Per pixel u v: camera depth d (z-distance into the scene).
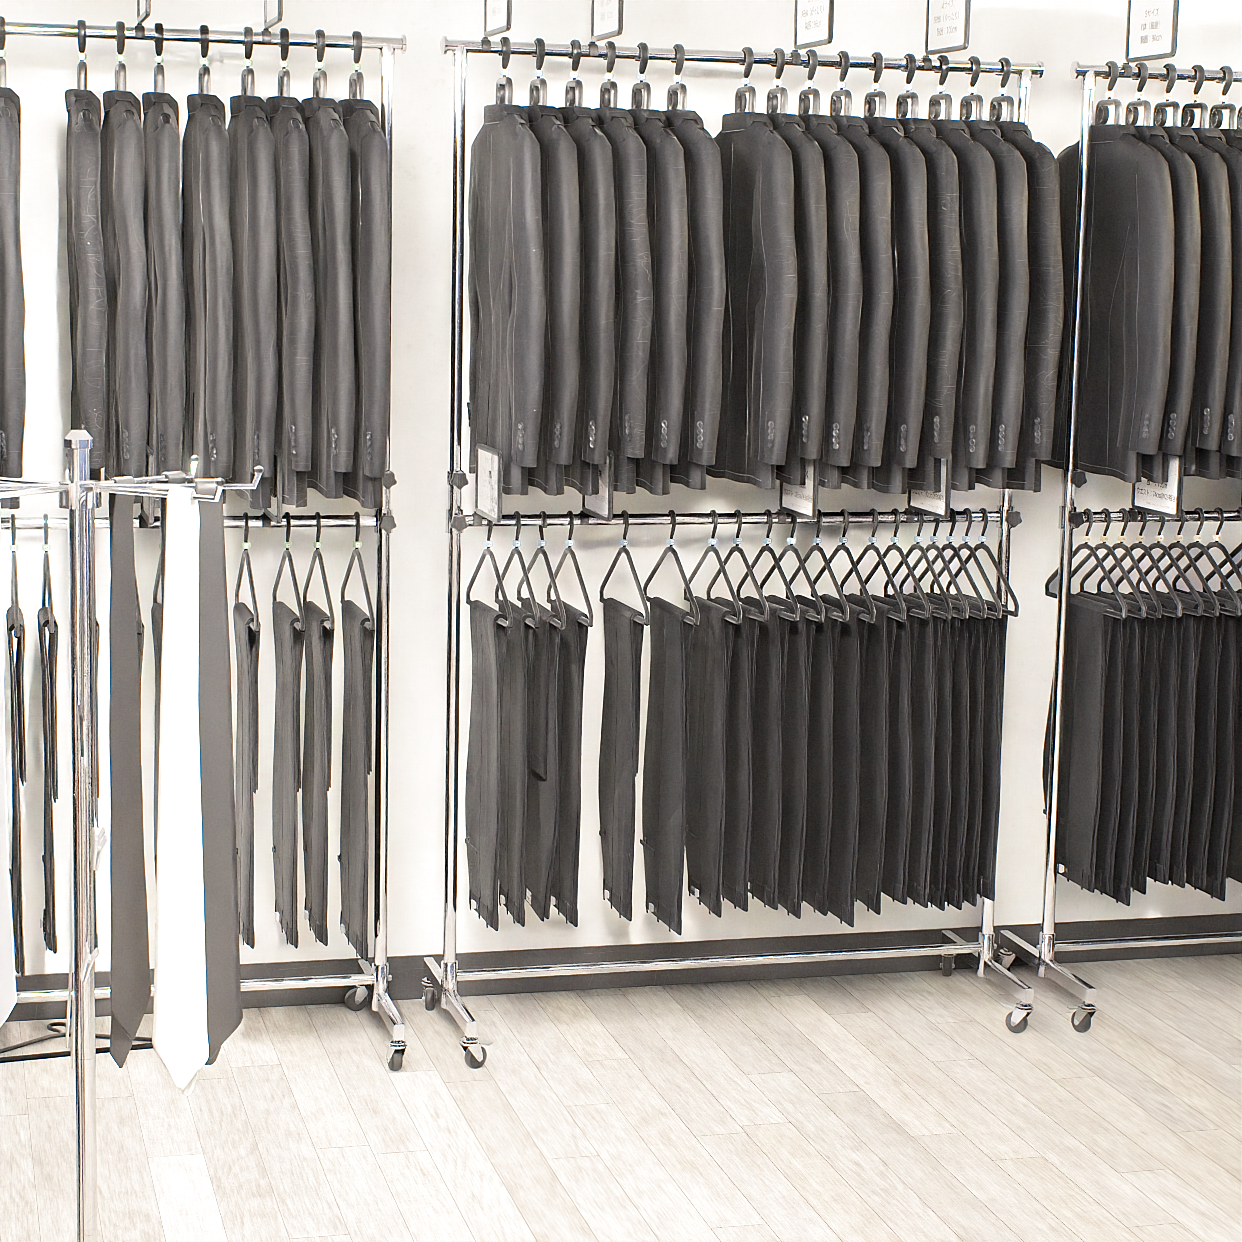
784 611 5.497
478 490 5.384
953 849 5.684
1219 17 5.984
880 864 5.625
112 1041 3.257
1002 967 5.801
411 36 5.520
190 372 5.352
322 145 5.009
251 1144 4.895
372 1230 4.486
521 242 5.070
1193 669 5.733
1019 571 6.069
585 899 5.919
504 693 5.556
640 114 5.285
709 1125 5.054
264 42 5.148
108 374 5.317
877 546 5.969
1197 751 5.832
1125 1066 5.473
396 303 5.599
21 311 4.826
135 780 3.228
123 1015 3.244
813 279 5.216
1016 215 5.301
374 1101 5.152
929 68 5.501
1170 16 5.396
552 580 5.361
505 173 5.171
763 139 5.252
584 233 5.145
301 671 5.670
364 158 4.999
